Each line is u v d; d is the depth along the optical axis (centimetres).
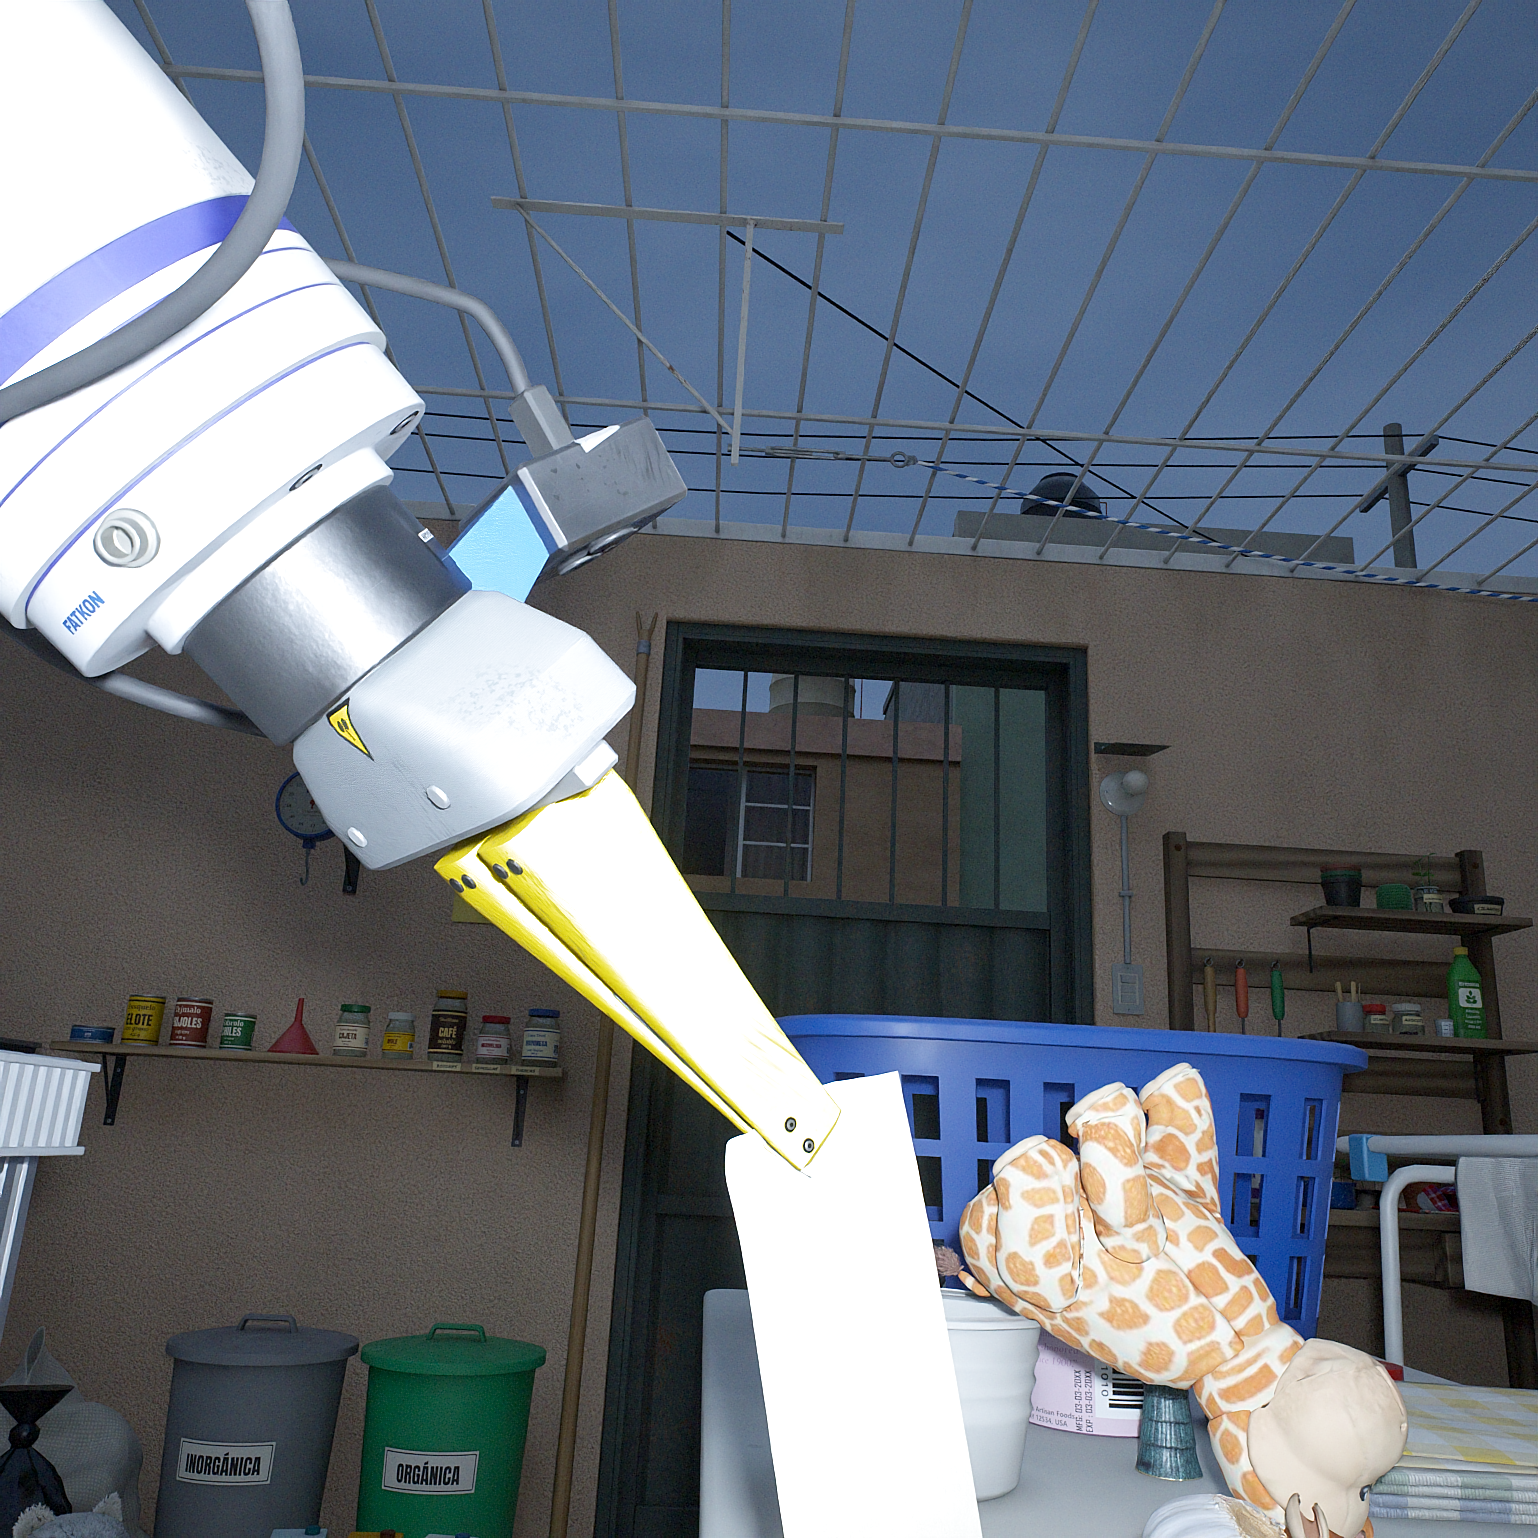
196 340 23.5
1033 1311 54.8
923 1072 97.0
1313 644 331.3
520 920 30.7
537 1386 273.7
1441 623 334.8
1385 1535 52.9
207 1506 233.0
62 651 26.3
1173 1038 96.2
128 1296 274.9
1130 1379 69.6
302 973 295.7
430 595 27.5
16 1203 65.5
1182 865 307.9
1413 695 328.6
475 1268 279.7
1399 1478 55.8
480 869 30.2
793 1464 31.1
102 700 311.8
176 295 19.4
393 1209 282.3
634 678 319.9
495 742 25.1
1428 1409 68.3
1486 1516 55.6
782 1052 32.5
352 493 26.7
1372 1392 47.9
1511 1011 306.6
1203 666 328.1
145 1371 271.0
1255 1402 49.3
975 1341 54.8
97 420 23.0
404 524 27.9
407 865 304.0
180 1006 282.8
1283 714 325.4
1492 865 316.7
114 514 23.5
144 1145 283.6
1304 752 322.8
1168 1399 61.7
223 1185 282.0
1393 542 318.6
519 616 27.2
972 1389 54.5
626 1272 282.8
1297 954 305.6
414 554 27.6
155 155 24.0
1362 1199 278.6
